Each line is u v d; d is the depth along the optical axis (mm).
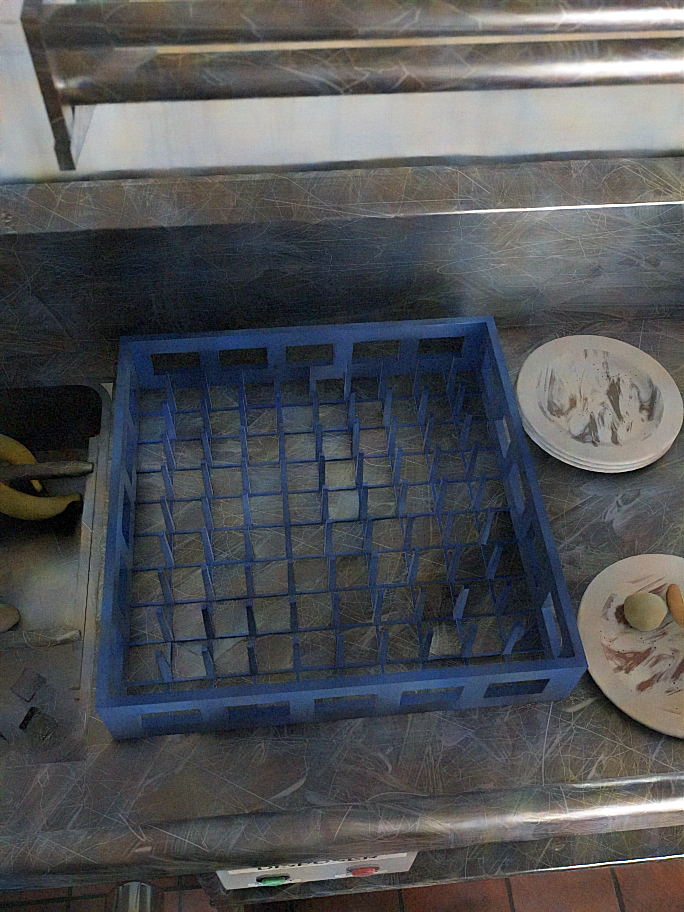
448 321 1165
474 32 399
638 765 930
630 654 995
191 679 965
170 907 1612
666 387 1188
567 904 1630
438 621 1021
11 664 1135
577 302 1268
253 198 1086
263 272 1161
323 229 1110
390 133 1085
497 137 1105
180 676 976
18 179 1088
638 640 1005
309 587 1043
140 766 918
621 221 1148
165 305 1193
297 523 1084
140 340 1133
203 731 939
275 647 998
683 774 861
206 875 1155
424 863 1407
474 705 956
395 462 1077
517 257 1183
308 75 432
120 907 1509
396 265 1173
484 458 1158
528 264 1196
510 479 1104
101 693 860
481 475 1036
